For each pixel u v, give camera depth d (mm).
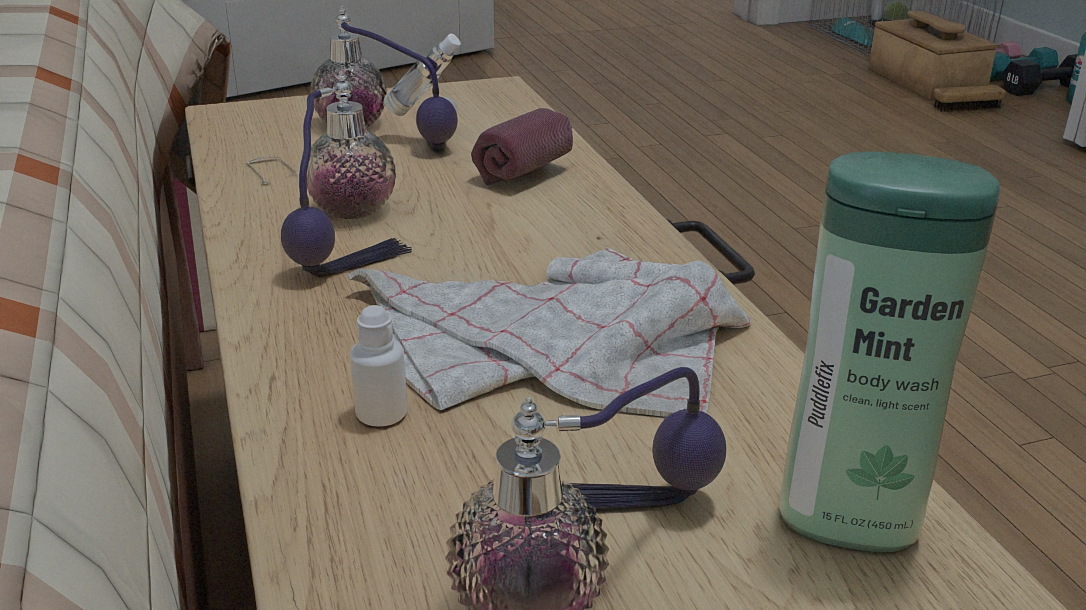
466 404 683
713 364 728
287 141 1081
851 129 2471
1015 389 1540
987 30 3135
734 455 640
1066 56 2750
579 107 2579
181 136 1459
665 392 689
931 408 521
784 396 696
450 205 950
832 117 2541
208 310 1698
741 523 588
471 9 2873
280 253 864
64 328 531
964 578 553
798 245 1939
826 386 528
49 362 492
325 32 2653
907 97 2678
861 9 3353
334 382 703
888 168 490
